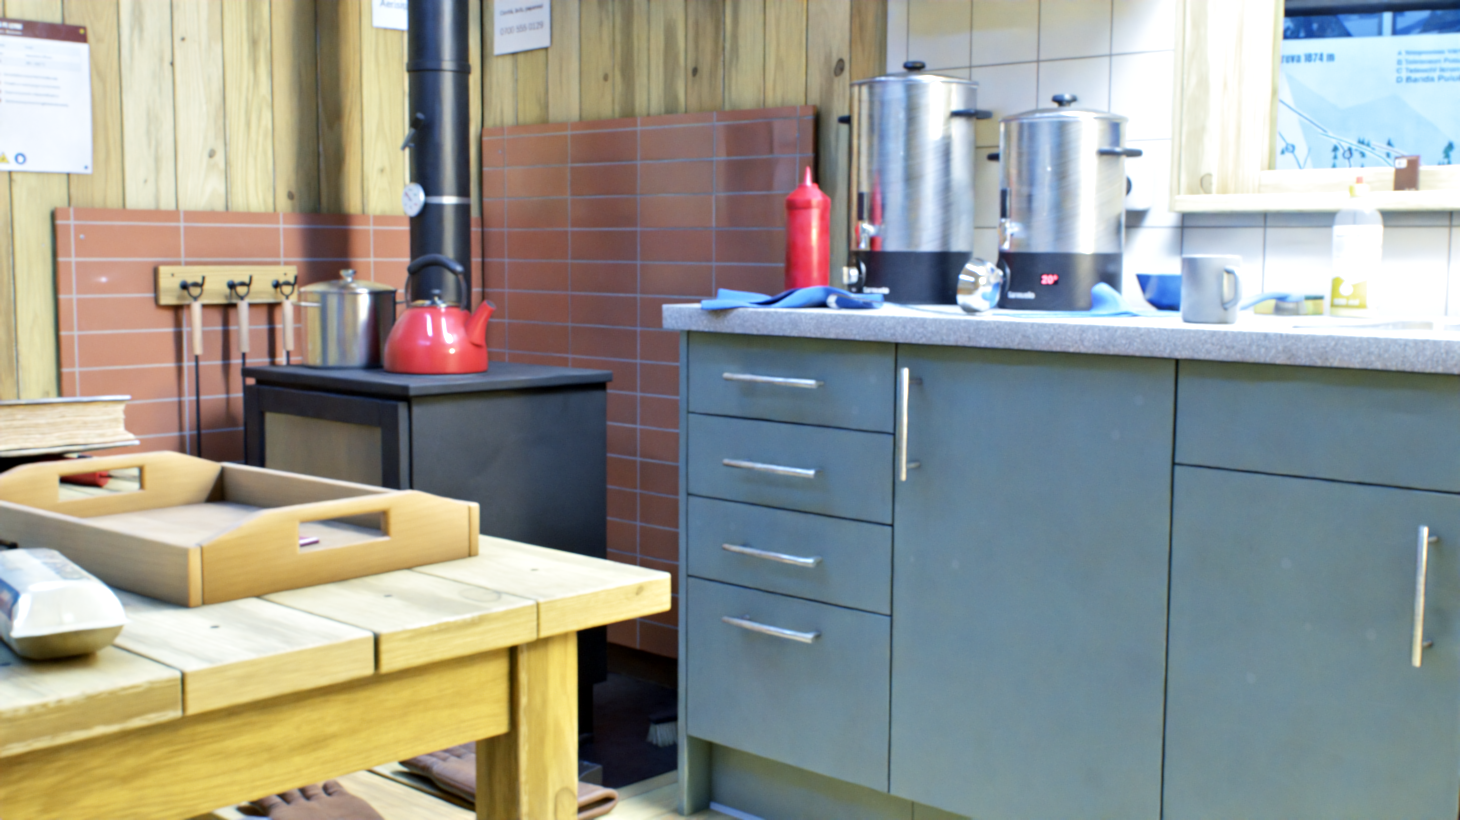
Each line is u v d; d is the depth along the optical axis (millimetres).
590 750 3269
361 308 3187
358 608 1163
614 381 3775
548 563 1334
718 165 3501
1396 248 2535
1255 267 2696
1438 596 1962
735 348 2734
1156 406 2203
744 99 3468
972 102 2887
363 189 3845
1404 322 2322
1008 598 2390
